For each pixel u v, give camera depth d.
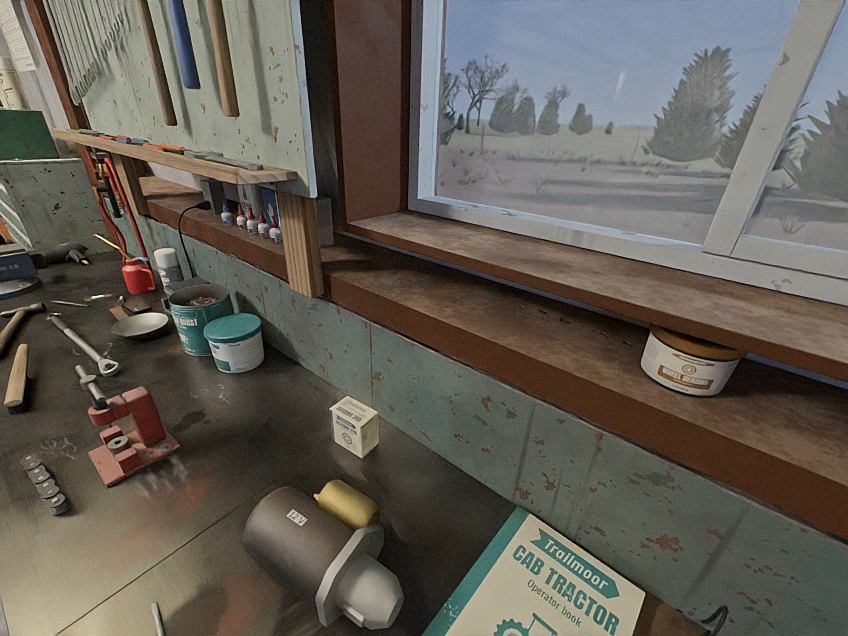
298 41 0.608
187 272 1.426
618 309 0.487
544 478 0.652
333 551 0.528
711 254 0.561
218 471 0.762
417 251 0.671
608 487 0.577
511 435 0.666
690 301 0.484
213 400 0.947
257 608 0.556
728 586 0.511
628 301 0.477
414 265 0.939
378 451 0.824
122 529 0.651
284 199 0.803
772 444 0.448
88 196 1.881
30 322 1.242
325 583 0.498
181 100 0.898
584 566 0.606
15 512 0.671
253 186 1.115
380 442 0.847
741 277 0.542
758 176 0.498
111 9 0.904
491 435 0.698
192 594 0.569
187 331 1.071
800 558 0.444
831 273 0.487
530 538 0.643
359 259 0.961
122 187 1.441
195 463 0.777
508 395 0.639
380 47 0.694
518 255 0.623
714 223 0.544
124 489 0.719
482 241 0.687
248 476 0.755
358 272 0.882
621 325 0.700
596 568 0.604
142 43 0.922
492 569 0.596
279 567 0.536
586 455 0.582
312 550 0.528
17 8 2.335
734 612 0.519
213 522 0.668
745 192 0.512
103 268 1.671
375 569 0.528
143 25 0.807
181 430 0.854
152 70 0.852
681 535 0.529
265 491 0.727
